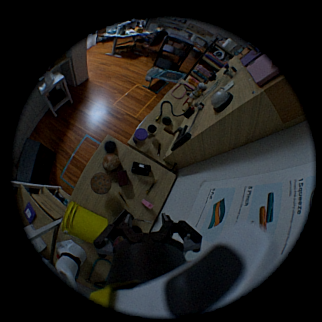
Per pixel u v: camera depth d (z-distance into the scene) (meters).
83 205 0.487
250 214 0.185
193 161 0.585
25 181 0.539
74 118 1.251
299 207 0.077
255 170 0.235
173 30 2.460
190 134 0.446
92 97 1.398
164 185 0.670
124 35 1.074
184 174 0.653
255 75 0.147
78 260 0.312
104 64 1.574
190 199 0.458
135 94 1.681
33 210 0.330
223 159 0.395
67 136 1.184
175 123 0.845
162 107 0.836
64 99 1.016
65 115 1.192
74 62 0.774
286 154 0.150
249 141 0.286
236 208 0.232
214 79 0.628
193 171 0.573
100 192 0.468
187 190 0.523
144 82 1.805
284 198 0.121
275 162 0.179
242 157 0.304
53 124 1.093
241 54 0.274
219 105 0.290
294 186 0.106
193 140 0.435
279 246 0.077
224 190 0.308
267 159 0.207
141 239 0.119
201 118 0.453
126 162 0.618
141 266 0.052
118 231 0.146
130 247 0.074
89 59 1.449
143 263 0.055
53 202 0.663
